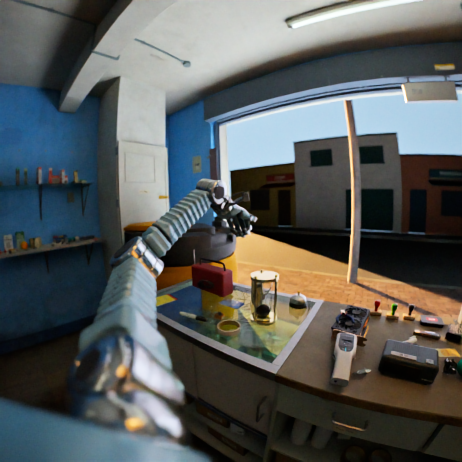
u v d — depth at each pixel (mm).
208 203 571
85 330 213
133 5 732
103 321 214
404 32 894
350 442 545
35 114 1577
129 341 175
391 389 355
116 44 1039
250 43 1446
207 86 2224
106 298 290
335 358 483
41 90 1557
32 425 53
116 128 1862
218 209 626
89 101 2034
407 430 282
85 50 1167
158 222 502
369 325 662
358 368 465
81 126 2022
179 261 1394
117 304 249
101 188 2203
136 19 849
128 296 272
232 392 695
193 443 924
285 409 515
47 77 1424
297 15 1047
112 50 1092
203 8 1025
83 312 2183
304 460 520
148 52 1482
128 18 825
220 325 776
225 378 707
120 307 226
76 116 1950
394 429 304
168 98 2452
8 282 1514
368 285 3121
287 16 1073
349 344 507
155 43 1372
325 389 420
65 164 1948
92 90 1927
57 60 1242
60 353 1641
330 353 557
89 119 2082
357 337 563
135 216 2083
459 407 217
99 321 217
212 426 836
